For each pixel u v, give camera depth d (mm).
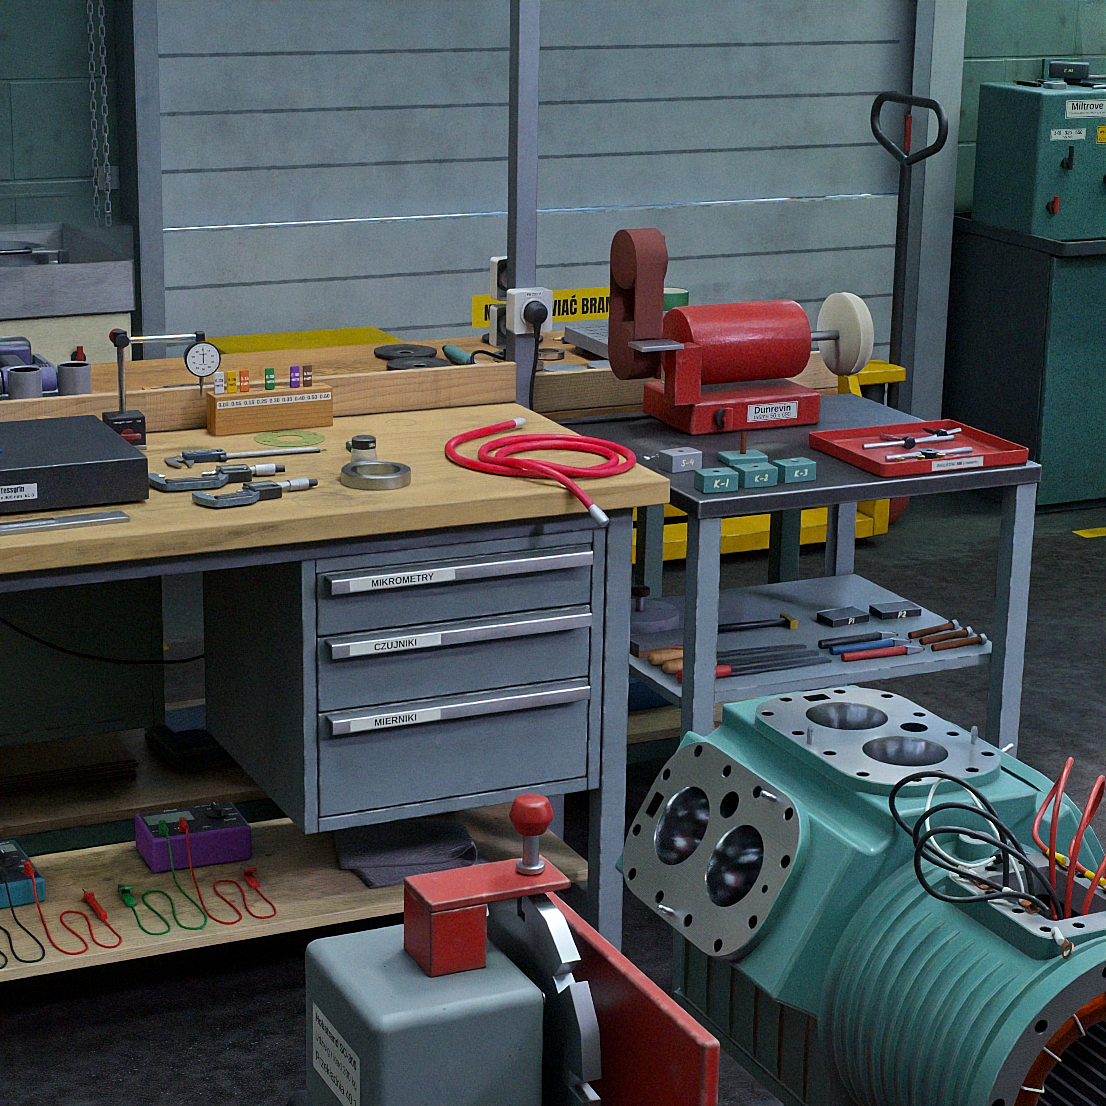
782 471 3938
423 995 1953
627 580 3857
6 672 4154
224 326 6375
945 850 2133
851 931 2112
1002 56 7355
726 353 4252
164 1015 3987
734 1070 3840
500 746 3840
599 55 6683
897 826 2107
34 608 4145
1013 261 7064
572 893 4096
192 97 6235
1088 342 7015
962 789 2159
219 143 6296
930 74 7059
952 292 7359
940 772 2055
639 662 4127
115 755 4458
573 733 3891
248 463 3841
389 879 4018
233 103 6285
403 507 3610
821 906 2097
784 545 4749
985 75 7347
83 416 3825
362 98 6428
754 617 4380
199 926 3846
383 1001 1942
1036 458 7071
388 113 6469
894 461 4081
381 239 6497
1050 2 7378
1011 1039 1895
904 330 7250
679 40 6773
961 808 2017
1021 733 5336
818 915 2097
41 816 4268
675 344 4163
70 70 6191
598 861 3976
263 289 6394
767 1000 2266
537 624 3777
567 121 6693
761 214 6966
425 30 6453
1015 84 7080
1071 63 7070
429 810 3816
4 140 6166
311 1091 2071
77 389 4285
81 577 3474
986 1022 1946
